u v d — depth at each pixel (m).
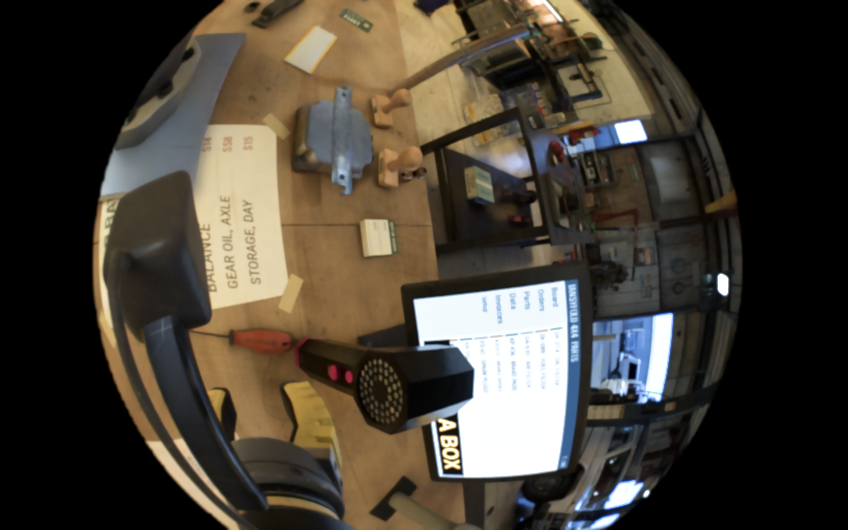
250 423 0.247
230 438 0.095
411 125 0.514
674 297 4.907
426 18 2.503
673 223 4.550
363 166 0.395
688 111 2.957
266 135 0.303
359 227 0.404
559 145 1.772
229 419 0.113
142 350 0.161
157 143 0.173
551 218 1.414
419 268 0.485
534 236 1.488
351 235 0.393
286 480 0.062
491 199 2.131
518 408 0.264
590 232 2.530
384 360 0.184
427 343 0.294
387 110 0.433
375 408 0.186
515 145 3.591
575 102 2.772
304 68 0.339
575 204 1.532
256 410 0.257
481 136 2.613
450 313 0.286
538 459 0.254
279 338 0.276
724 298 3.158
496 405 0.272
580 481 2.473
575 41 2.688
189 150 0.211
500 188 2.494
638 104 2.363
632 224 5.642
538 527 2.090
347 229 0.389
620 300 5.994
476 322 0.278
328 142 0.335
